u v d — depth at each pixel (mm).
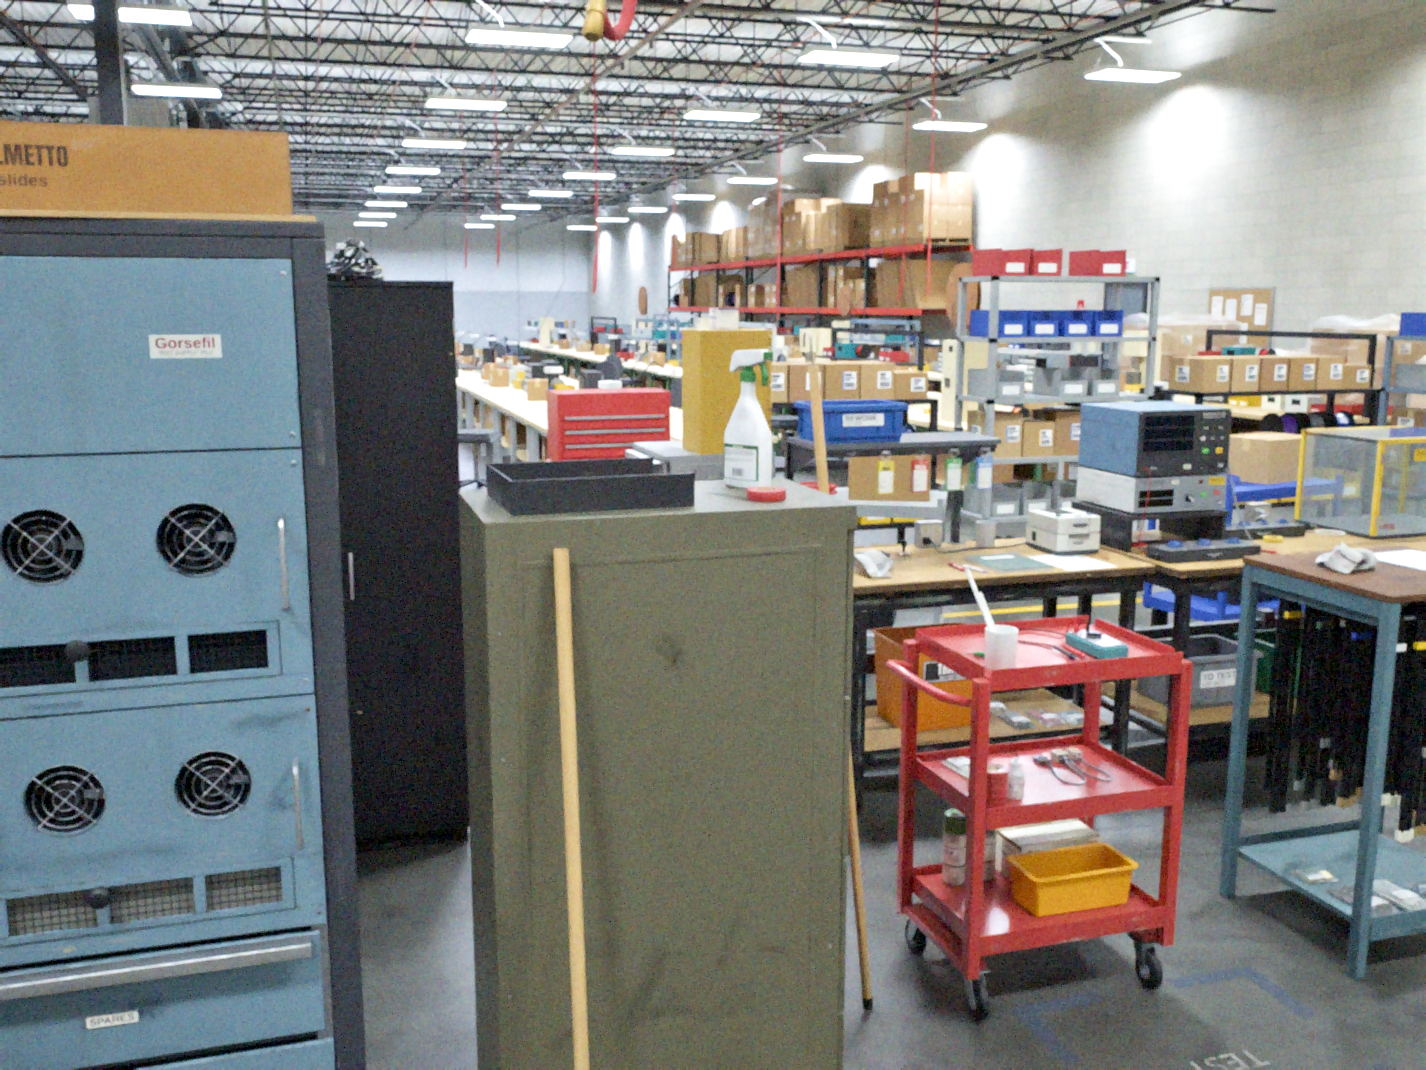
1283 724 3857
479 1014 2582
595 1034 2322
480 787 2357
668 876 2313
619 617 2204
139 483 1937
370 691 4185
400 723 4231
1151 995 3422
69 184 2050
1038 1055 3148
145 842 2027
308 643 2050
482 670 2234
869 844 4378
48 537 1911
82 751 1976
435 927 3794
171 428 1937
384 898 3980
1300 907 3921
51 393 1881
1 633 1915
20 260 1841
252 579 2009
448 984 3476
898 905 3625
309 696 2065
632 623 2213
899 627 5079
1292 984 3477
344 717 2093
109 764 1991
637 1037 2348
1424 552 3852
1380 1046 3187
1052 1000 3396
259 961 2078
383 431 4060
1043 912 3388
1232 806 3938
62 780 1996
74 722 1966
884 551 4981
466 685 2501
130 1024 2067
